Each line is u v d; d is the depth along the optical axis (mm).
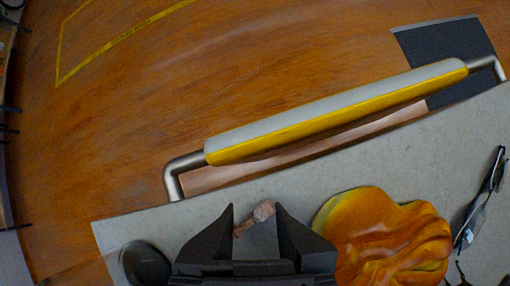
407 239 132
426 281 122
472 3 992
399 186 178
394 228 136
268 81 1115
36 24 1598
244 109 1115
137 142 1179
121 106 1222
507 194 154
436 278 123
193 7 1231
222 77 1149
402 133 182
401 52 1040
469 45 975
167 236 200
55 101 1345
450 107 178
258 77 1123
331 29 1102
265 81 1116
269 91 1108
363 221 142
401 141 181
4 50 1244
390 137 183
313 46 1105
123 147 1190
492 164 162
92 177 1207
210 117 1134
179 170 290
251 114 1108
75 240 1189
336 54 1085
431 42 1016
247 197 194
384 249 131
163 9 1264
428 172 174
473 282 148
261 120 288
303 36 1117
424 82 249
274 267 93
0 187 1229
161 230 201
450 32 1002
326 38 1101
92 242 1165
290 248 119
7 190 1312
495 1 959
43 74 1425
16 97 1499
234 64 1148
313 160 192
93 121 1248
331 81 1074
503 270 140
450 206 167
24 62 1542
